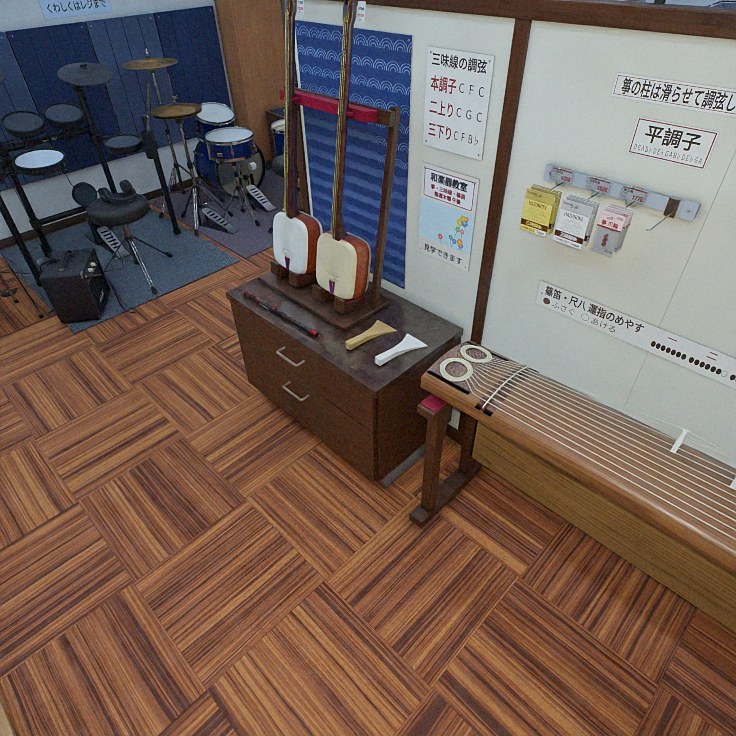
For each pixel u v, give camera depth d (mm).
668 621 1574
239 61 3889
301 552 1773
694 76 1001
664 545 1423
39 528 1866
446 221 1611
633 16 1015
